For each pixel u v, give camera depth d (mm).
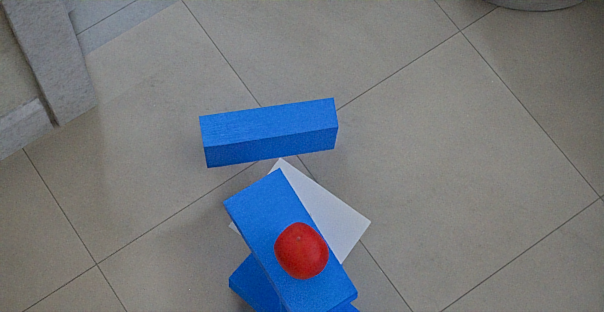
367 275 1267
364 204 1301
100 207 1295
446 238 1286
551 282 1266
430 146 1331
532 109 1352
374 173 1317
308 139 1277
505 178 1316
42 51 1151
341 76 1367
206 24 1393
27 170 1313
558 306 1255
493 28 1396
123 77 1363
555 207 1302
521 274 1270
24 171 1312
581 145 1334
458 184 1312
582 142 1336
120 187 1306
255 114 1257
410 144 1332
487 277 1268
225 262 1271
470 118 1347
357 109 1349
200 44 1382
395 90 1360
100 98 1351
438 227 1291
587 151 1331
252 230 1148
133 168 1315
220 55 1376
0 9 1063
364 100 1354
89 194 1302
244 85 1360
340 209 1192
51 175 1311
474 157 1326
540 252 1280
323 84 1362
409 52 1381
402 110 1350
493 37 1391
